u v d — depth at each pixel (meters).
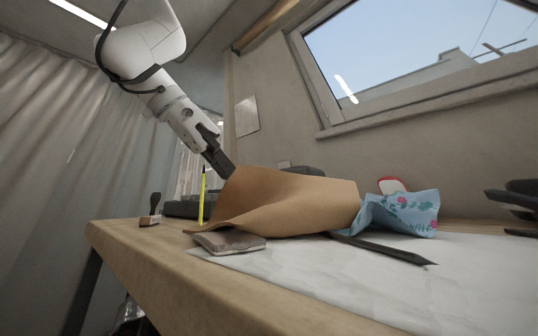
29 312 1.068
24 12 1.419
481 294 0.087
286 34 1.231
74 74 1.788
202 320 0.092
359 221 0.210
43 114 1.485
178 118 0.264
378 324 0.069
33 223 1.174
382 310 0.076
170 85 0.296
